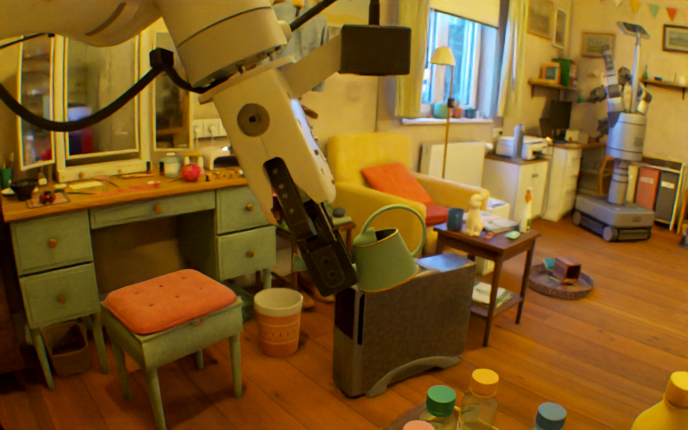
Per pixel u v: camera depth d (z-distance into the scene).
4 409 1.339
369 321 1.721
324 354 2.092
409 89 3.068
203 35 0.283
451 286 1.934
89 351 1.887
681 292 2.891
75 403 1.533
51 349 1.806
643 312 2.602
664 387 1.846
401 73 0.308
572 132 4.918
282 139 0.294
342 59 0.302
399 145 3.136
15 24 0.211
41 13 0.214
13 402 1.411
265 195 0.302
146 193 1.692
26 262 1.408
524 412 1.737
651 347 2.201
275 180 0.304
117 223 1.650
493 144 4.383
